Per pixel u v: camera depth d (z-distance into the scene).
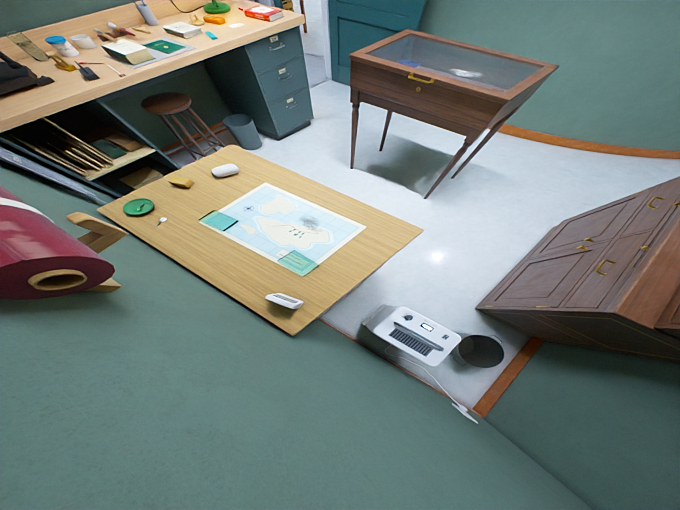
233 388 0.267
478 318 1.425
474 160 2.026
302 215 0.766
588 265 0.968
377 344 1.363
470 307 1.456
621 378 0.853
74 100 1.049
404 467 0.306
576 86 1.643
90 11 1.207
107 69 1.124
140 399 0.186
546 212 1.774
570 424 0.841
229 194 0.809
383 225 0.747
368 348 1.268
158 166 1.875
